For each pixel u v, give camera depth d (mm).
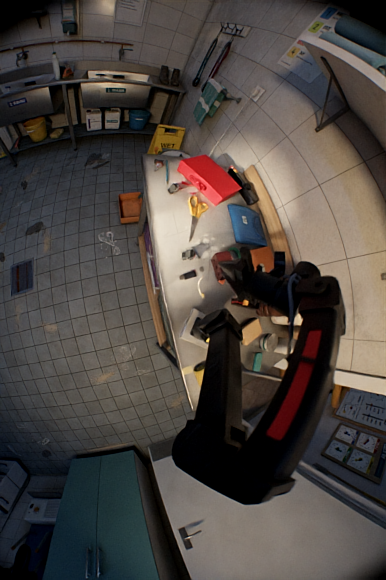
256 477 54
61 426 819
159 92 683
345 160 190
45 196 844
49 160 787
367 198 191
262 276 262
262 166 502
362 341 308
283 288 230
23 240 785
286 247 549
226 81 297
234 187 483
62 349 943
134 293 1214
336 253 366
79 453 827
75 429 875
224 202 525
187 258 439
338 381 385
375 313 260
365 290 288
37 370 815
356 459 370
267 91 213
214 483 64
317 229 407
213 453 91
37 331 854
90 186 1041
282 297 228
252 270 272
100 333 1088
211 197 480
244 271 268
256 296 273
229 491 53
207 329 331
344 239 321
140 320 1222
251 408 1661
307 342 132
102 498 408
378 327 250
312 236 437
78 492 393
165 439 1210
